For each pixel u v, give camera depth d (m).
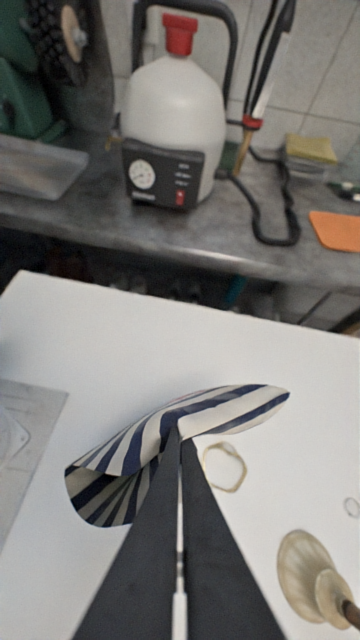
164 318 0.453
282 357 0.435
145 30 0.583
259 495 0.317
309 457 0.349
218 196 0.572
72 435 0.331
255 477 0.328
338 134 0.702
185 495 0.082
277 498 0.318
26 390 0.343
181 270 1.368
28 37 0.486
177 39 0.357
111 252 1.334
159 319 0.451
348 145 0.721
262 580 0.274
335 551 0.295
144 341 0.422
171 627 0.051
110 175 0.570
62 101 0.639
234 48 0.405
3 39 0.443
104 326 0.430
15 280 0.463
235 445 0.347
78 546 0.272
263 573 0.277
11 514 0.270
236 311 1.198
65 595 0.252
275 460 0.342
